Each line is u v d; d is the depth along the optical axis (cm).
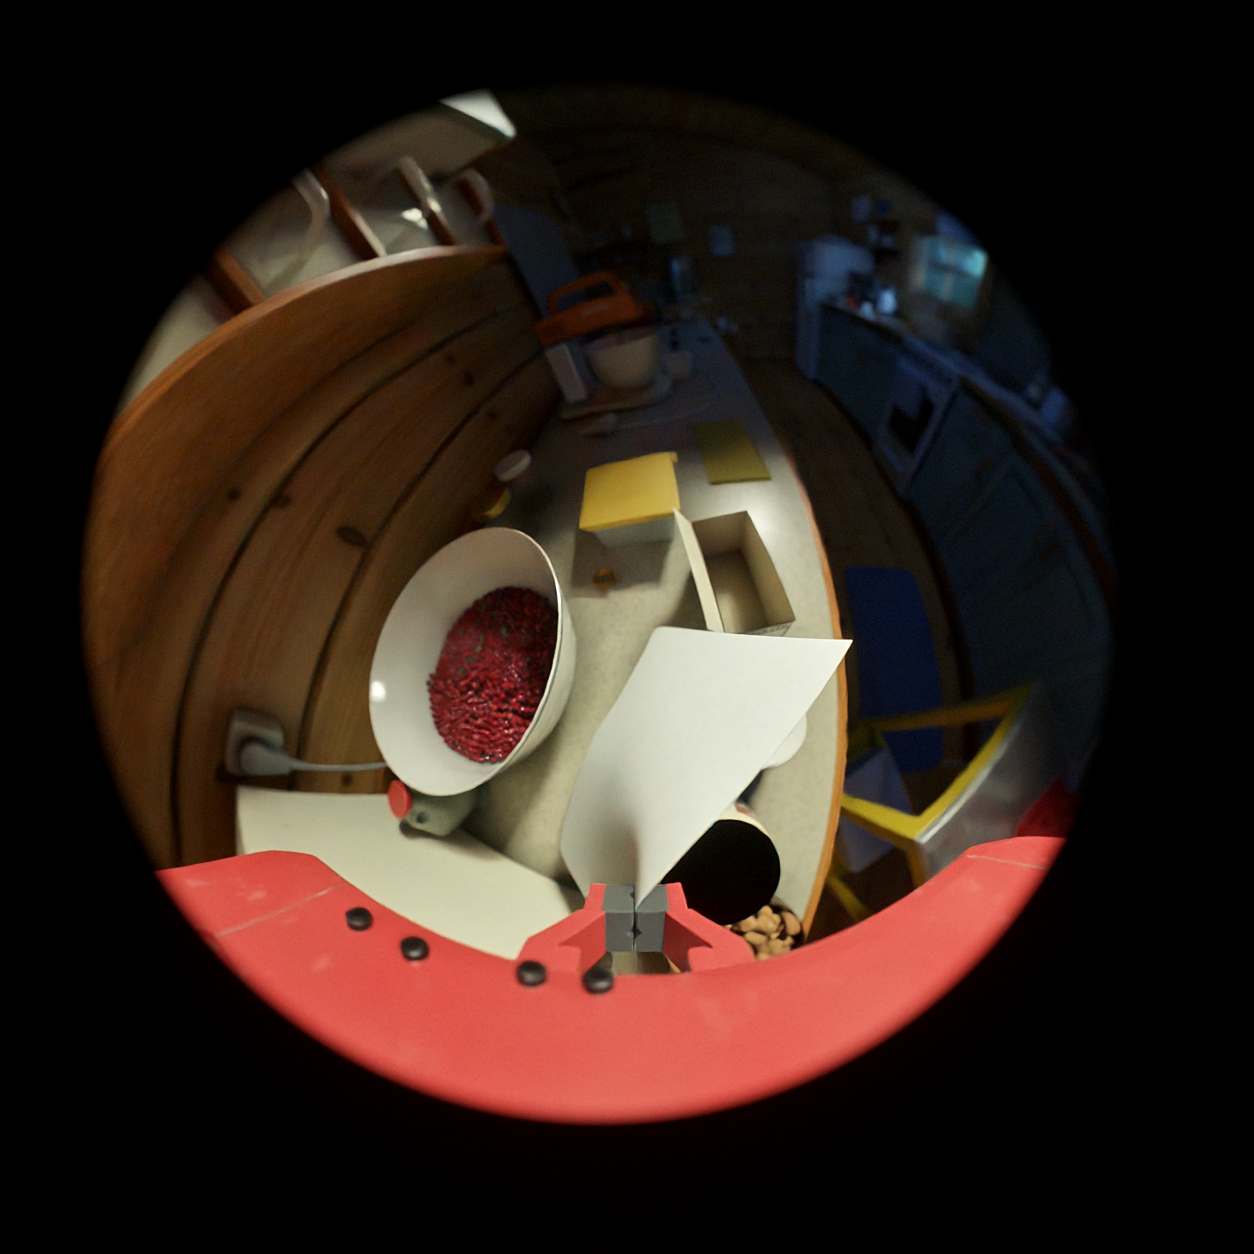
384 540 32.5
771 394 182.1
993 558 36.8
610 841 10.2
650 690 16.8
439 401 37.0
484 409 47.7
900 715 44.7
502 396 52.0
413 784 17.1
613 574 34.5
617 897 5.1
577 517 42.8
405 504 35.3
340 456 23.6
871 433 111.0
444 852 18.0
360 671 28.9
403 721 25.2
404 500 35.4
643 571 33.9
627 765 12.2
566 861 14.6
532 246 41.3
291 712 18.6
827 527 113.8
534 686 27.0
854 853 35.6
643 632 30.2
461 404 41.8
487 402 48.5
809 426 149.9
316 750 20.7
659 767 9.6
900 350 54.5
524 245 38.4
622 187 72.4
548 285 54.1
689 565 32.1
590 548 38.7
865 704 74.4
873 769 45.1
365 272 6.2
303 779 17.7
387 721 23.4
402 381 29.0
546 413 67.7
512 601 33.7
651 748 11.4
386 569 33.2
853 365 102.3
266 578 16.7
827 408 153.1
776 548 28.9
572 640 23.6
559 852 21.3
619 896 5.2
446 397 38.1
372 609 31.2
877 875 38.3
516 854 22.2
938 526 68.8
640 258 142.1
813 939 34.6
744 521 26.2
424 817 18.9
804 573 26.3
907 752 56.8
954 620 63.5
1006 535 28.8
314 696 22.2
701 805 6.3
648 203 86.3
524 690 26.7
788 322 165.9
